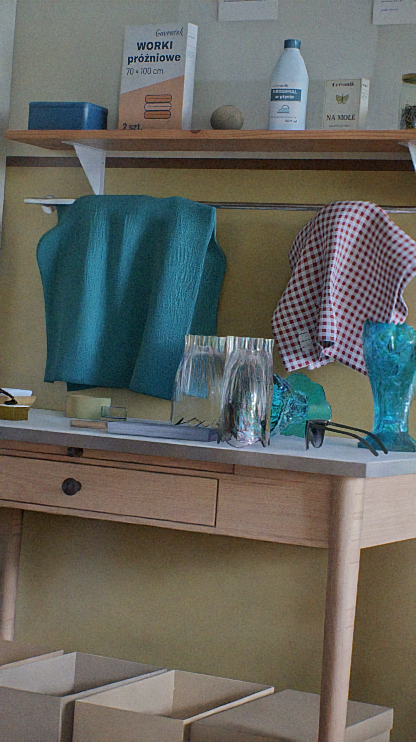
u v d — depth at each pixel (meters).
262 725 3.008
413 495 3.100
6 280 3.979
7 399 3.631
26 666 3.420
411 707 3.472
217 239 3.710
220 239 3.706
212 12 3.727
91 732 3.091
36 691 3.459
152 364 3.616
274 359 3.638
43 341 3.926
